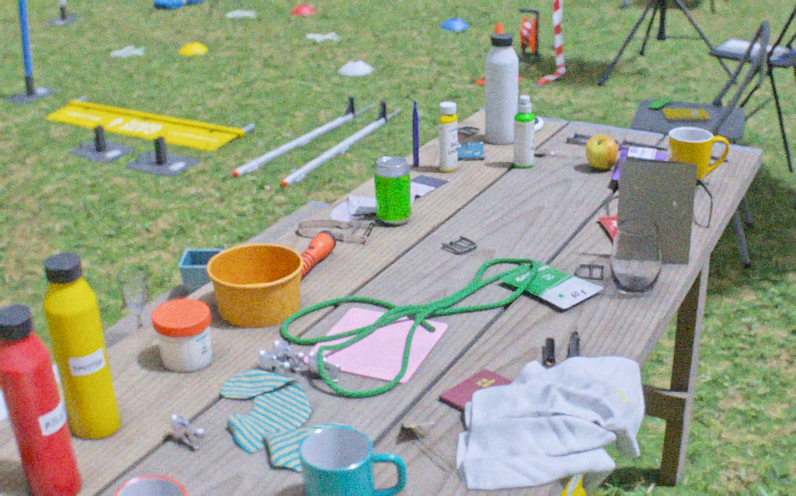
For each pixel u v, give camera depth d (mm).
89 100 5168
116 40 6510
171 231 3580
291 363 1376
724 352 2801
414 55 6017
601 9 7360
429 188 1998
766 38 3116
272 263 1573
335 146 4476
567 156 2185
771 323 2983
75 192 3918
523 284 1573
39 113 4953
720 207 1921
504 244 1761
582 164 2139
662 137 2319
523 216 1877
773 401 2577
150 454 1165
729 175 2084
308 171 4161
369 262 1687
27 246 3410
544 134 2323
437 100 5146
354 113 4834
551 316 1518
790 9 7599
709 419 2510
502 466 1133
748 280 3260
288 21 6946
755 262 3362
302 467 1038
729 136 3224
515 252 1731
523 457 1141
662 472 2247
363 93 5260
